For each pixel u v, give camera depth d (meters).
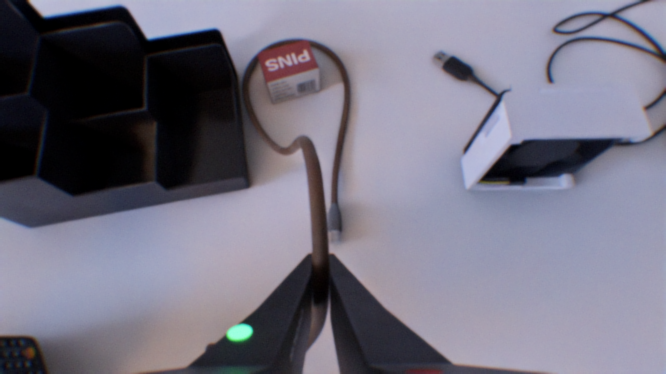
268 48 0.342
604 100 0.213
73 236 0.277
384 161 0.295
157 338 0.246
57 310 0.255
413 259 0.261
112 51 0.267
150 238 0.275
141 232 0.277
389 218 0.275
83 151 0.269
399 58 0.338
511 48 0.339
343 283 0.100
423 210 0.276
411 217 0.274
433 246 0.265
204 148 0.301
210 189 0.276
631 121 0.207
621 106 0.211
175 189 0.266
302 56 0.304
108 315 0.253
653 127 0.299
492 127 0.231
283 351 0.075
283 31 0.357
